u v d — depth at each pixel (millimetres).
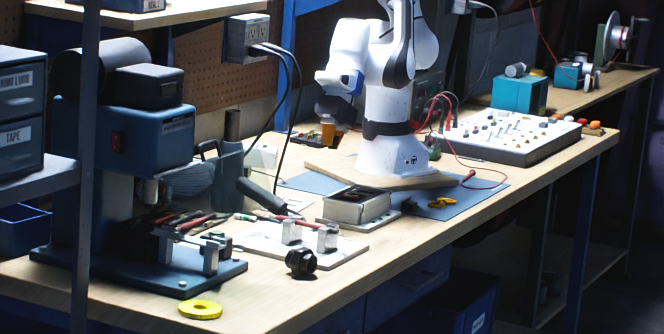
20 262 2812
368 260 3018
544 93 4636
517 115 4461
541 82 4585
